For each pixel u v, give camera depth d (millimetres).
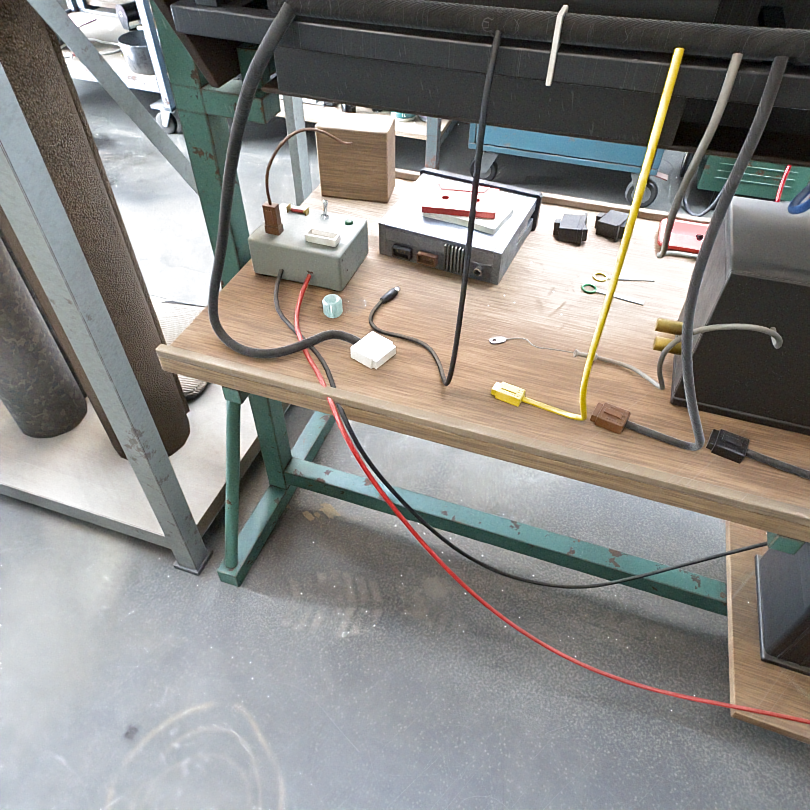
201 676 1030
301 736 968
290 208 851
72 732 973
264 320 783
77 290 715
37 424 1224
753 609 993
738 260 576
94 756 951
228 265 873
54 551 1189
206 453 1227
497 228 835
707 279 658
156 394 1122
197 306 1503
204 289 1773
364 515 1247
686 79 427
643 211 953
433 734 971
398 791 919
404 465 1336
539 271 862
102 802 910
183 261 1869
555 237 923
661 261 880
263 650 1059
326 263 793
